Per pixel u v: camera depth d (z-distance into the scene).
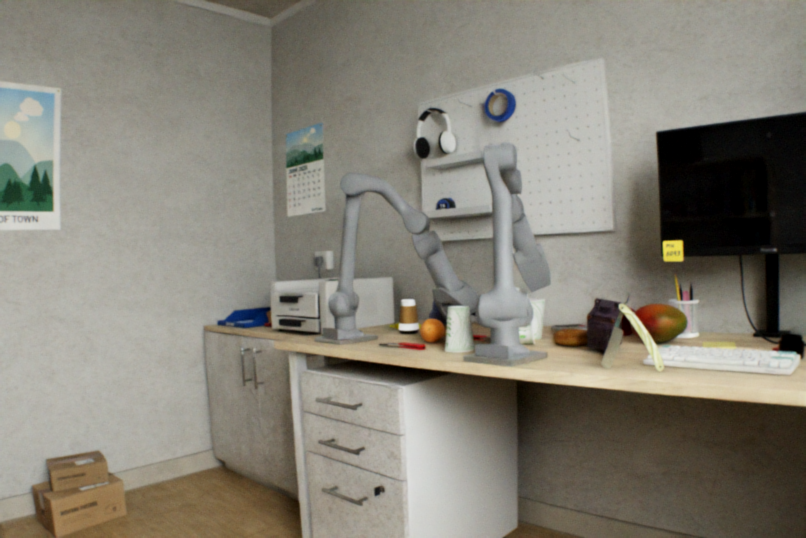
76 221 2.206
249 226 2.848
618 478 1.744
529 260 1.587
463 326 1.426
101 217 2.287
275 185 2.936
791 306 1.383
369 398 1.533
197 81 2.620
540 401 1.937
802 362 1.014
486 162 1.310
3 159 1.979
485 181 2.023
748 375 0.951
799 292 1.368
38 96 2.071
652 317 1.355
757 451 1.448
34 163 2.070
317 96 2.679
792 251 1.166
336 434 1.637
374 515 1.545
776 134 1.185
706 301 1.545
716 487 1.528
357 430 1.573
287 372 2.160
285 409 2.184
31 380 2.055
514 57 1.940
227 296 2.750
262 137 2.904
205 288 2.661
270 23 2.907
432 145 2.183
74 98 2.186
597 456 1.794
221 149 2.726
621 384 1.025
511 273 1.281
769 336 1.338
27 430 2.032
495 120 1.917
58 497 1.858
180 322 2.561
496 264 1.287
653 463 1.663
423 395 1.526
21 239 2.039
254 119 2.866
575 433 1.848
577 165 1.778
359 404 1.546
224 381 2.502
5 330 1.987
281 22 2.868
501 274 1.276
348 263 1.698
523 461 1.990
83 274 2.228
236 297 2.787
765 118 1.202
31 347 2.061
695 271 1.564
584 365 1.164
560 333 1.439
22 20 2.006
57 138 2.137
